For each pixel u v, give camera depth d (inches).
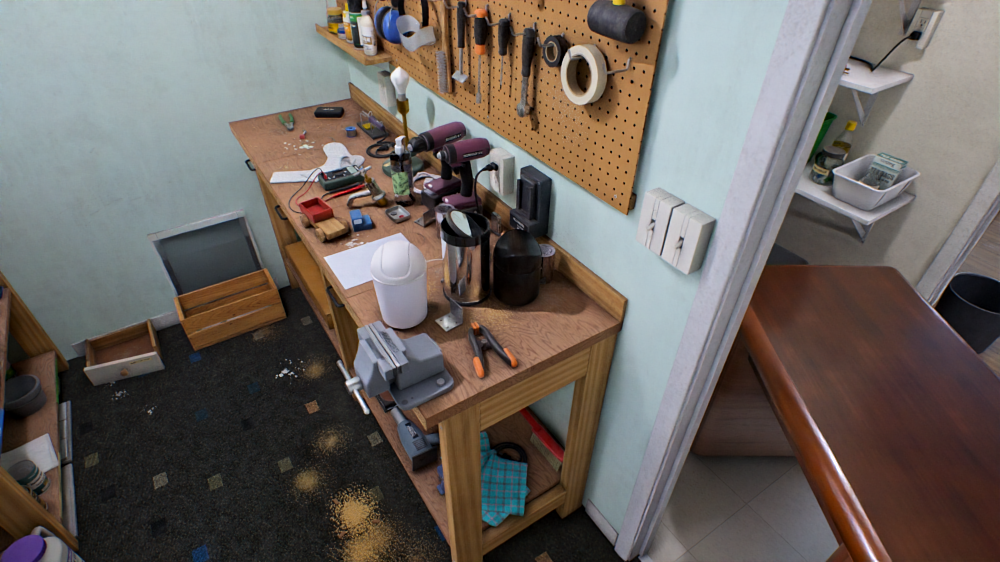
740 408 70.76
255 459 80.24
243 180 95.08
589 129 45.91
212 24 80.18
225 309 95.90
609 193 46.58
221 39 81.83
